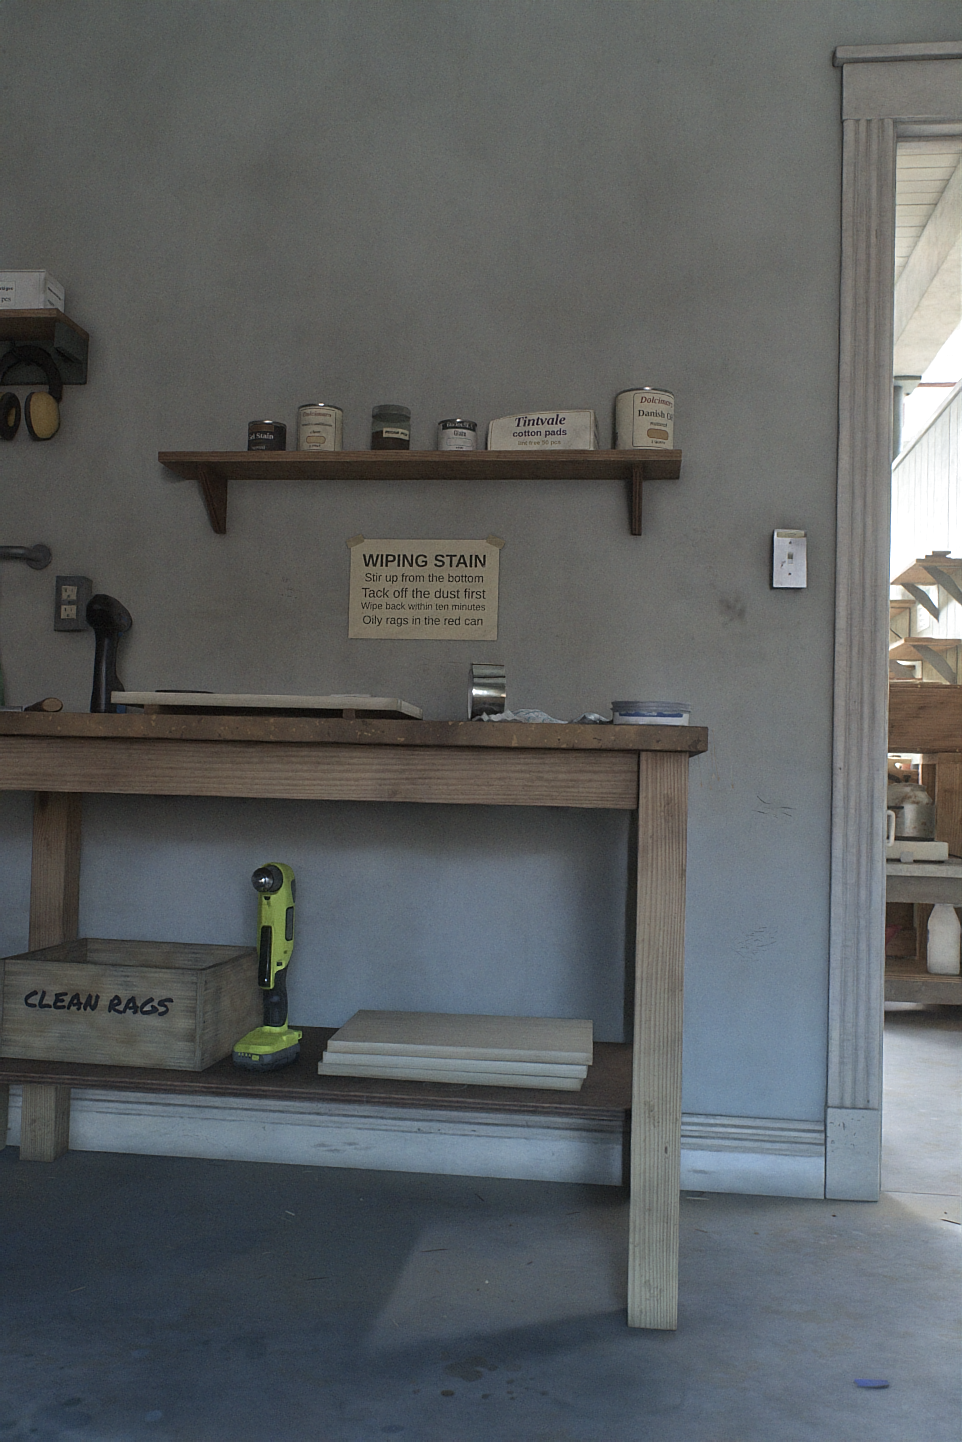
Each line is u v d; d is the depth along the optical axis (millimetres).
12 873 2671
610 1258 2093
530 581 2564
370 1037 2095
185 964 2387
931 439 5723
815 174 2529
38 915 2539
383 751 1934
